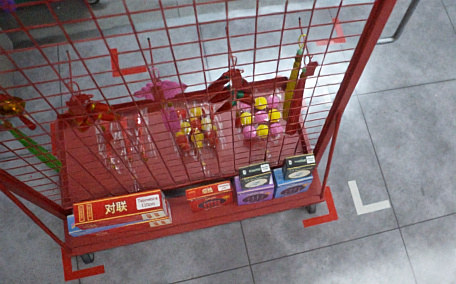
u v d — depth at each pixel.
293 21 2.007
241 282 1.594
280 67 1.915
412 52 2.061
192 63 1.851
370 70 1.988
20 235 1.511
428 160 1.887
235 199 1.559
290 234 1.683
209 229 1.637
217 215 1.530
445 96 2.011
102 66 1.778
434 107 1.981
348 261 1.686
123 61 1.801
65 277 1.493
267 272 1.622
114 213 1.290
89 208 1.282
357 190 1.787
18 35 1.760
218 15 1.950
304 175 1.436
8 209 1.532
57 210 1.340
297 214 1.713
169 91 0.984
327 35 2.012
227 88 1.041
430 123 1.949
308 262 1.659
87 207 1.282
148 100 1.583
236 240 1.641
